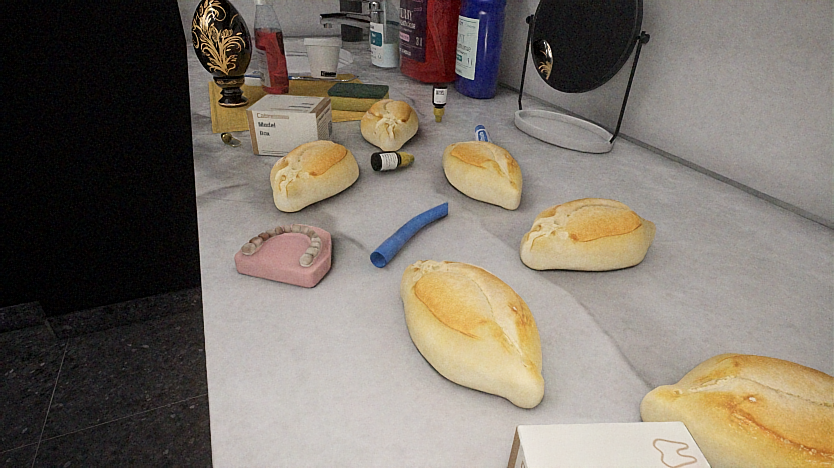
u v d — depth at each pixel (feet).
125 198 4.843
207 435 4.305
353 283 1.240
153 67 4.365
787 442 0.723
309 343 1.046
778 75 1.644
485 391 0.921
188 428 4.362
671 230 1.534
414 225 1.428
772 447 0.725
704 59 1.876
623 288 1.255
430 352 0.937
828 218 1.587
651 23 2.064
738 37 1.742
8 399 4.582
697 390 0.825
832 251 1.449
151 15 4.162
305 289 1.212
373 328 1.094
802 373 0.800
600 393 0.948
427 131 2.323
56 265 4.898
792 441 0.723
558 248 1.259
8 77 3.978
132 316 5.494
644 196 1.750
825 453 0.709
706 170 1.953
